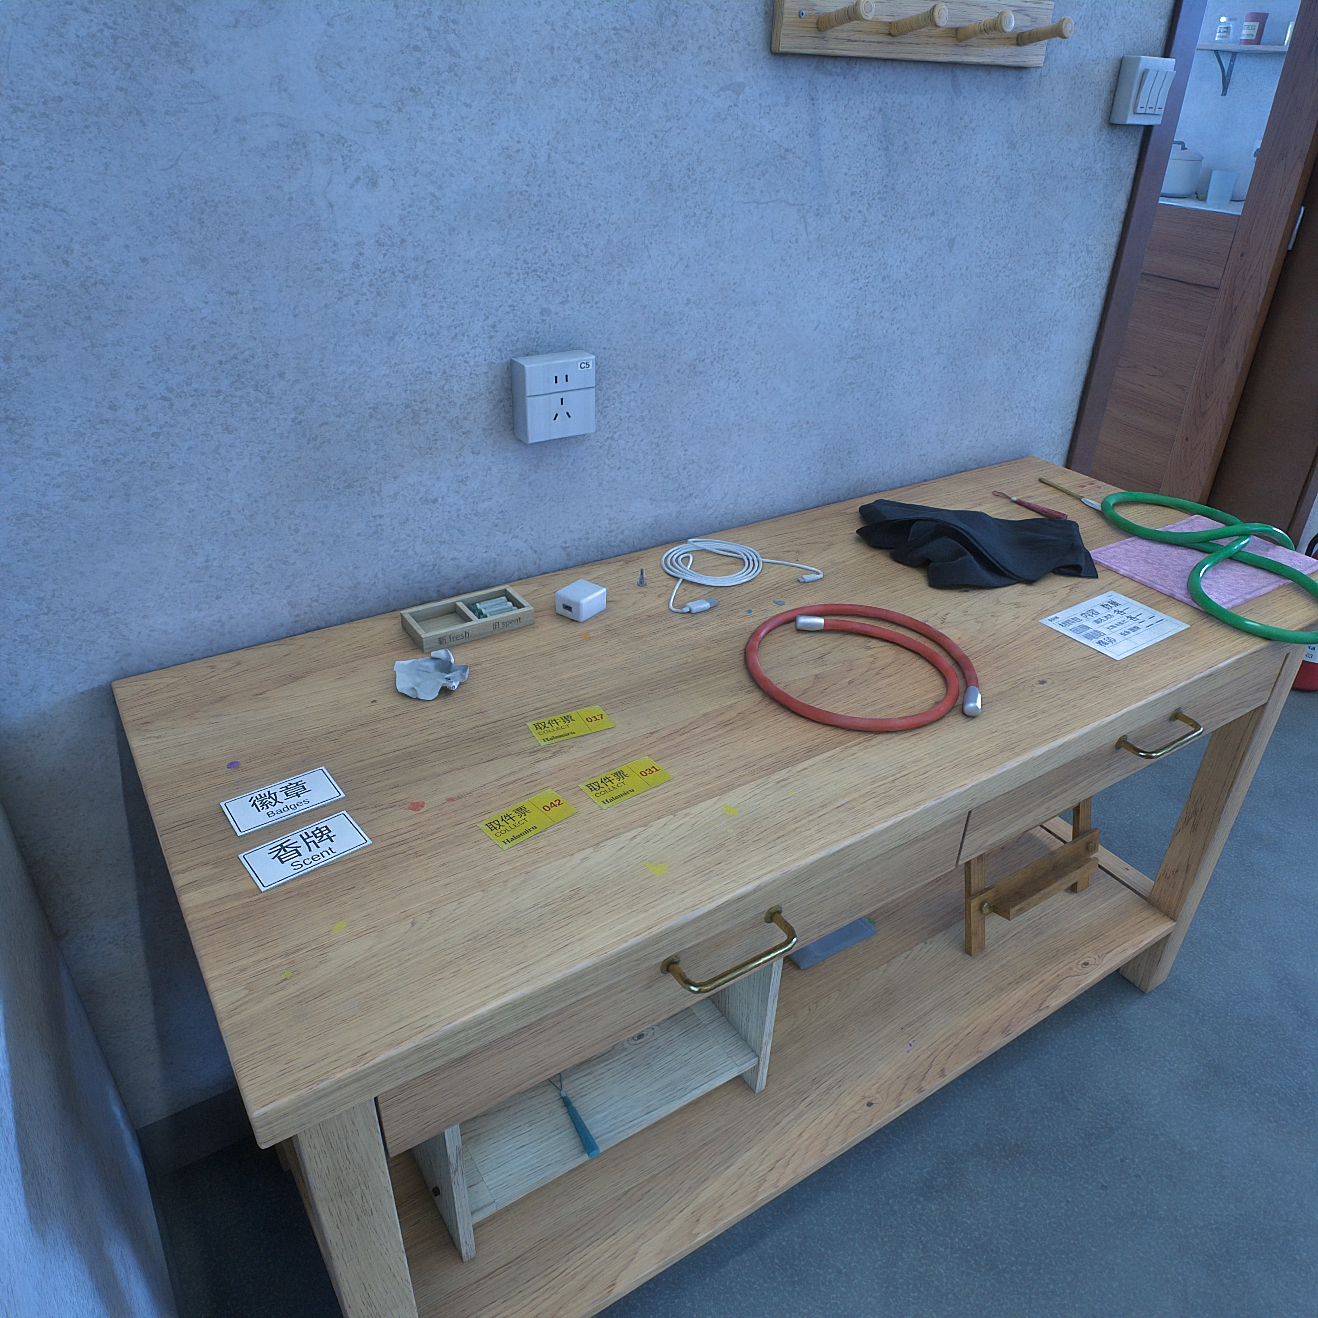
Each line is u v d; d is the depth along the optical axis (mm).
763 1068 1247
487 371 1057
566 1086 1189
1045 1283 1230
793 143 1135
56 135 765
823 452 1385
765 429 1308
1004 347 1495
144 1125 1260
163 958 1164
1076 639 1107
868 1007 1389
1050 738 941
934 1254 1260
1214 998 1628
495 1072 766
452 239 974
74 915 1076
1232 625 1135
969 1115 1434
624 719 948
